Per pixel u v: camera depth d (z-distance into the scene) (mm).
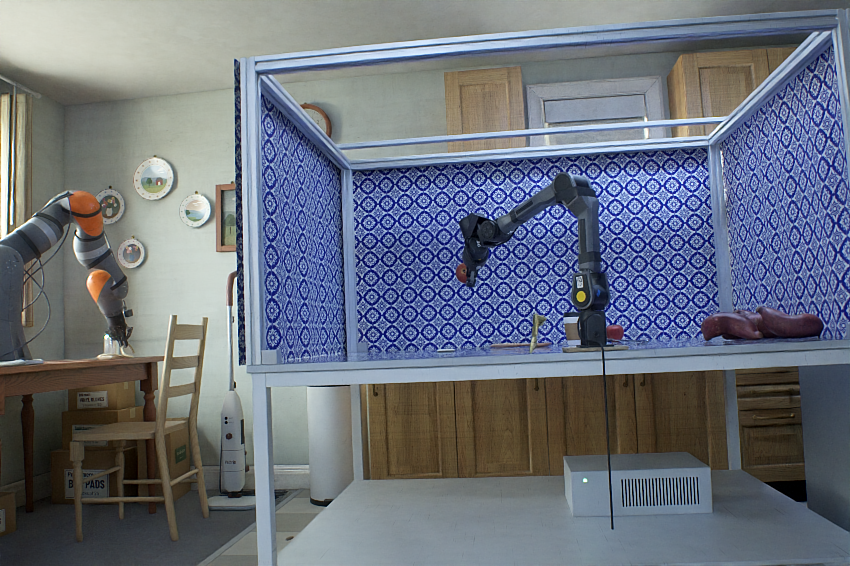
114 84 3739
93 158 3973
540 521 2018
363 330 2836
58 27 3023
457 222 2827
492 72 3412
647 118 3628
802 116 1948
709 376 2920
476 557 1718
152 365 3271
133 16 2971
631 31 1657
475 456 3013
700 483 2012
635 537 1812
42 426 3675
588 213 1682
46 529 2976
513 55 3620
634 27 1648
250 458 3736
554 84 3677
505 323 2771
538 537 1861
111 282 2998
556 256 2771
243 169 1735
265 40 3298
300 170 2299
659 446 2928
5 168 3369
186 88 3864
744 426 2894
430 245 2832
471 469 3005
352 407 2759
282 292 2050
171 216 3890
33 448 3590
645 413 2939
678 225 2725
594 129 2549
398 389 3068
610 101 3660
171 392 2868
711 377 2919
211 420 3776
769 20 1620
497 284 2785
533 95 3692
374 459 3056
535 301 2759
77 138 3994
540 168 2802
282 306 2016
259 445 1689
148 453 3242
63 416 3551
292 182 2224
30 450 3325
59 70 3499
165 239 3884
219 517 3123
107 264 2954
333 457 3266
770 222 2230
